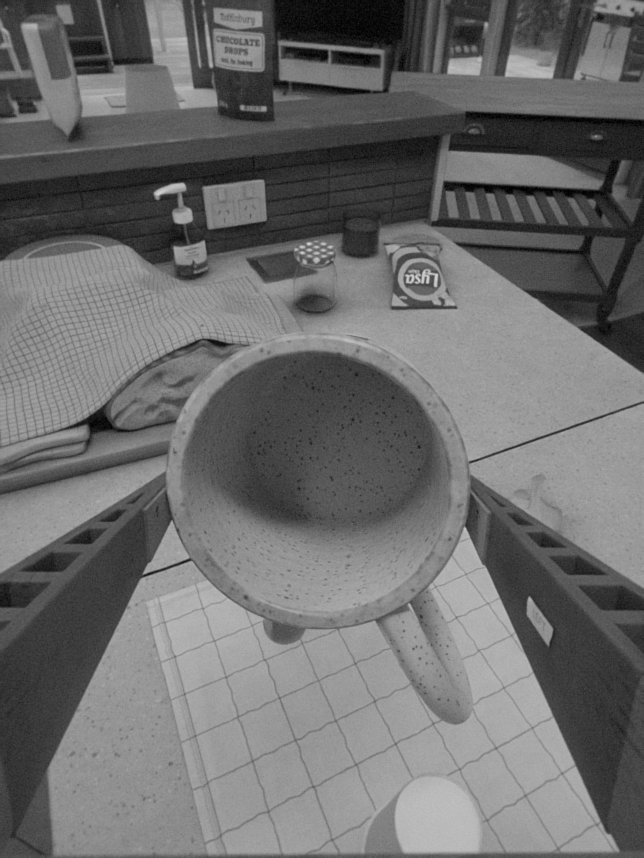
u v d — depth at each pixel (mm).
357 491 234
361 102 1111
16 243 916
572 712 97
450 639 214
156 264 1037
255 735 440
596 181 4190
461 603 530
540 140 2087
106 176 911
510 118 2048
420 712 456
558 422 732
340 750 433
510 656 493
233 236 1067
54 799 406
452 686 168
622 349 2492
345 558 196
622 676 81
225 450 196
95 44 6822
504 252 2831
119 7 6758
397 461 230
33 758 88
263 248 1105
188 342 619
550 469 667
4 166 819
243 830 394
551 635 105
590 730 90
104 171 879
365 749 434
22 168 830
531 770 426
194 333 631
